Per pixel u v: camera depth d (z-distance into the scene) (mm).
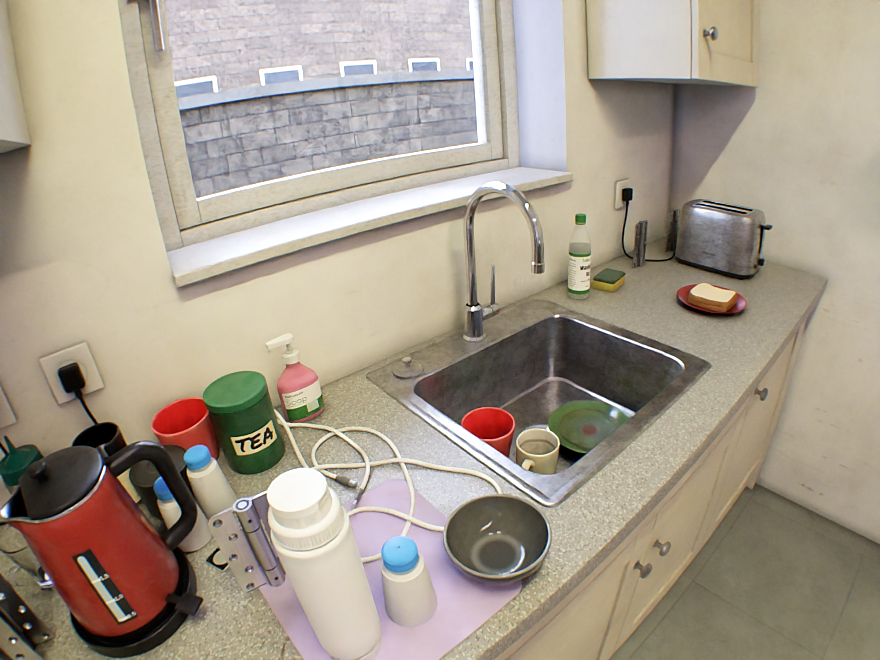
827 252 1271
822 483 1472
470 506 596
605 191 1396
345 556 381
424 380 981
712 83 1198
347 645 422
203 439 731
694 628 1229
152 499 623
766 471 1664
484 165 1291
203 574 562
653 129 1478
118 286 671
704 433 739
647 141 1473
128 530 453
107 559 421
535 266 867
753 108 1310
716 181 1507
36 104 513
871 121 1031
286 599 529
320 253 886
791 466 1568
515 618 494
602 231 1445
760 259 1321
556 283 1371
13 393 597
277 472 745
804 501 1549
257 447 726
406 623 490
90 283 641
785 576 1312
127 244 663
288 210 989
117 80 576
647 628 1263
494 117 1283
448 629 487
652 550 904
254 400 703
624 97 1328
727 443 1043
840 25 994
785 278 1295
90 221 616
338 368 990
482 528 596
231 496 667
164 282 718
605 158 1350
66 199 583
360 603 412
